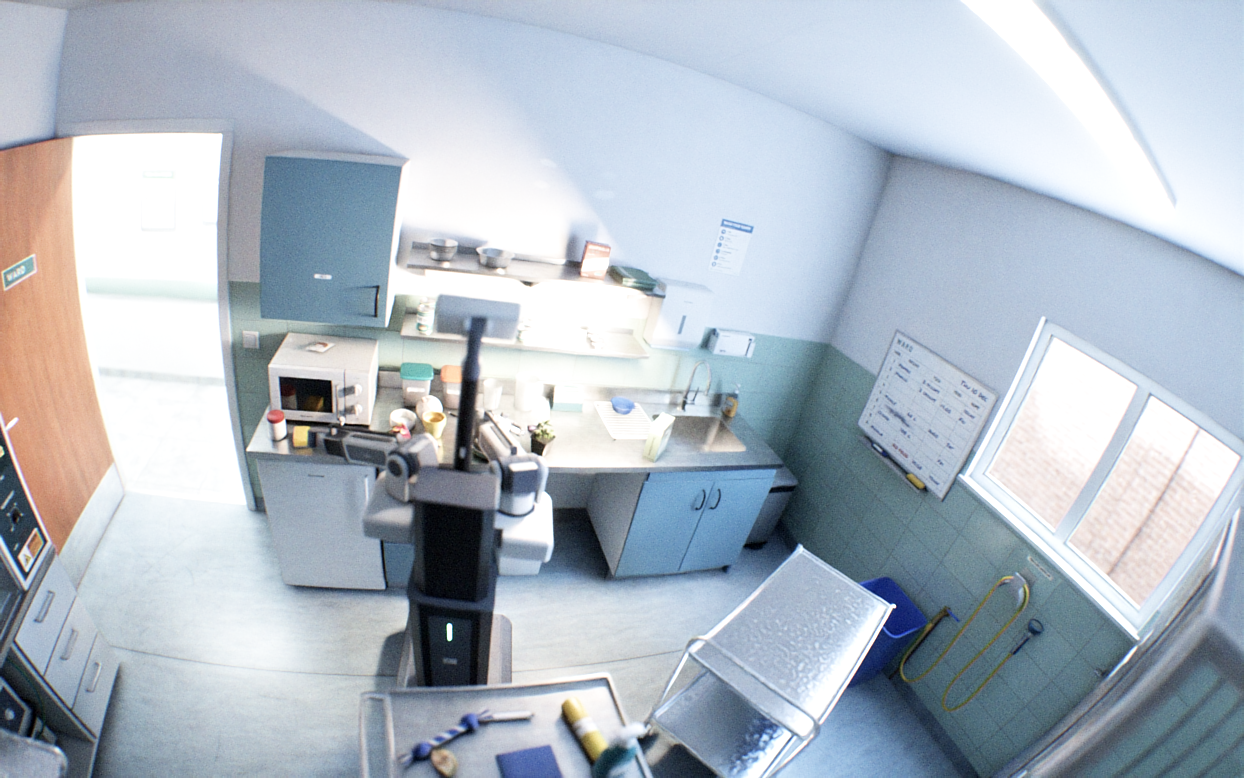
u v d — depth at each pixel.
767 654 1.722
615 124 2.241
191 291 2.899
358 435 1.568
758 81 2.070
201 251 2.832
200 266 2.873
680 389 3.075
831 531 3.162
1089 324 1.729
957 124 1.503
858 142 2.696
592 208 2.401
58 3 0.800
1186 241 1.191
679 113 2.310
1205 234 0.991
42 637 0.785
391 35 1.712
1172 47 0.391
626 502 2.671
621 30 1.729
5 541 0.709
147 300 2.770
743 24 1.285
